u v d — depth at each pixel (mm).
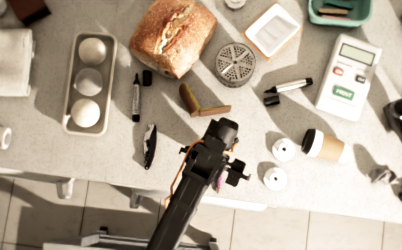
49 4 1428
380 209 1354
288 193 1359
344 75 1358
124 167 1368
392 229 2234
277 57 1409
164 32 1314
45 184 2256
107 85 1394
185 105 1335
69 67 1404
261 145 1376
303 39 1416
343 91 1352
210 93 1395
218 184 1352
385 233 2232
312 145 1312
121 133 1380
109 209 2243
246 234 2230
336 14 1414
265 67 1405
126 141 1377
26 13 1357
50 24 1420
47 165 1368
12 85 1346
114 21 1422
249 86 1398
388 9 1428
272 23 1397
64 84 1397
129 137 1378
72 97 1386
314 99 1394
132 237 2034
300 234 2230
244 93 1395
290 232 2231
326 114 1388
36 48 1411
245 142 1377
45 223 2234
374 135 1381
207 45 1413
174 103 1391
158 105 1390
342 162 1371
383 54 1411
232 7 1417
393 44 1415
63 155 1371
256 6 1429
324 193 1360
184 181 1066
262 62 1407
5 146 1352
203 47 1359
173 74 1349
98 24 1420
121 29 1419
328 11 1406
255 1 1430
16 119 1384
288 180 1364
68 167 1367
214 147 1133
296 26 1373
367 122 1385
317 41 1415
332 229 2233
